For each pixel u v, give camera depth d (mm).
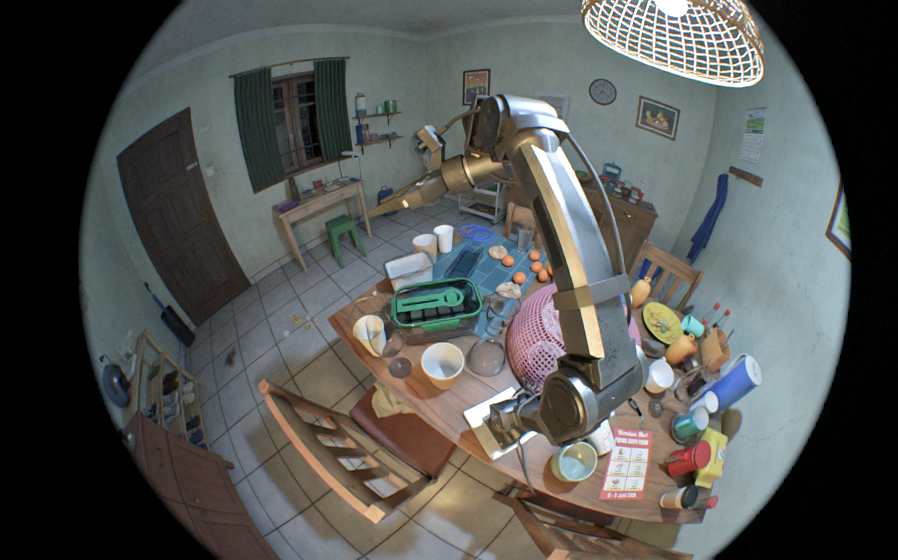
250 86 902
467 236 1129
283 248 2032
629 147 1640
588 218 157
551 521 504
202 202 1006
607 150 1813
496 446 391
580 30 1168
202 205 1015
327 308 1647
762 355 237
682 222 1581
